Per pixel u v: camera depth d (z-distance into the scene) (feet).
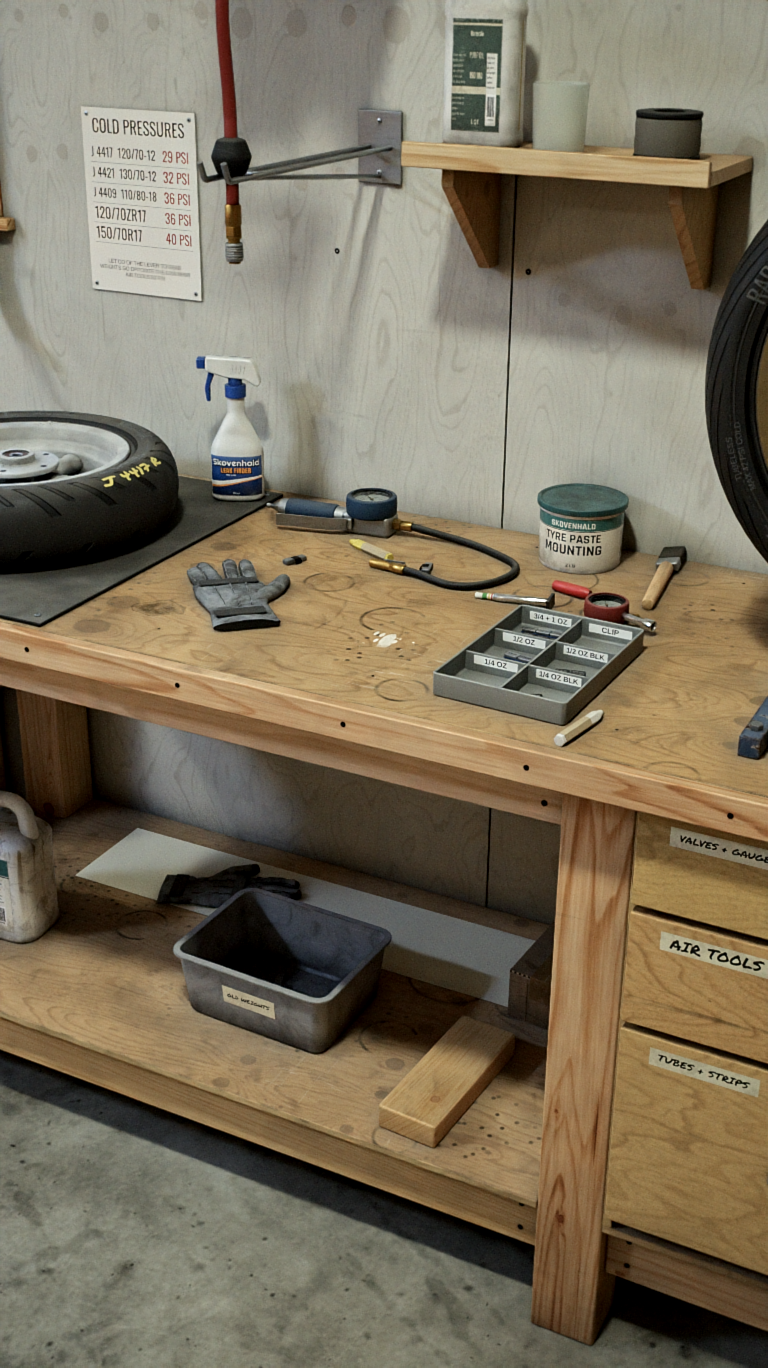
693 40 6.726
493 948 8.487
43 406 9.038
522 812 6.181
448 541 7.794
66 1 8.019
